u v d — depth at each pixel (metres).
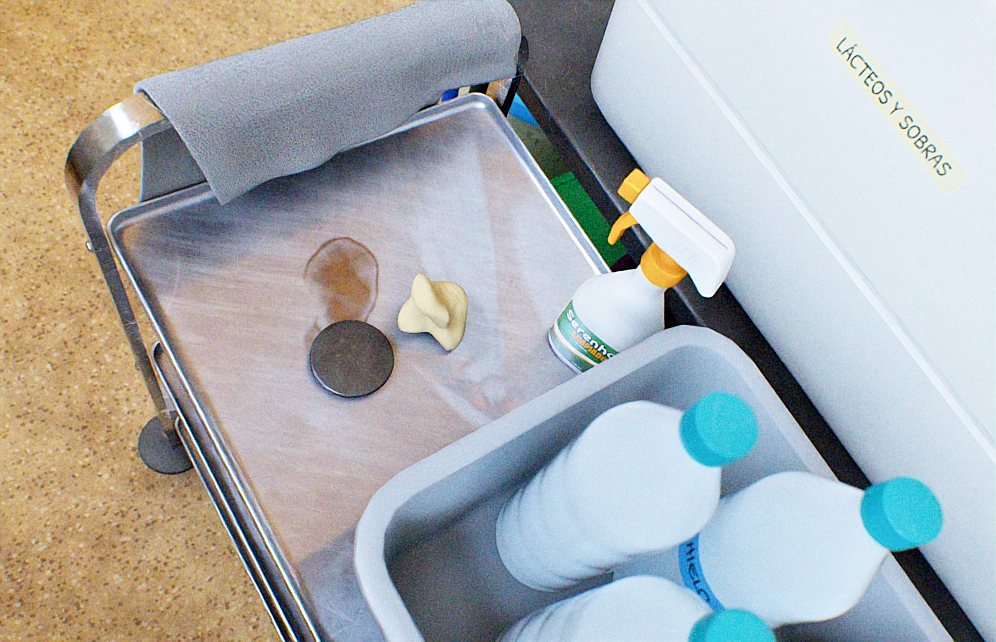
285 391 0.659
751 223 0.719
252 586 1.236
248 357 0.663
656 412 0.448
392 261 0.733
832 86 0.583
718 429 0.393
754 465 0.629
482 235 0.769
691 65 0.698
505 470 0.605
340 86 0.627
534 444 0.591
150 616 1.186
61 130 1.474
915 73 0.525
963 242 0.548
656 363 0.608
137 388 1.317
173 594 1.205
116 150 0.569
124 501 1.242
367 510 0.497
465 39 0.667
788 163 0.650
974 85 0.496
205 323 0.666
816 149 0.620
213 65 0.584
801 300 0.708
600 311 0.650
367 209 0.749
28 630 1.141
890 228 0.594
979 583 0.674
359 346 0.678
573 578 0.569
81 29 1.573
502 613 0.624
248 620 1.215
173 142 0.647
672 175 0.786
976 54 0.487
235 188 0.662
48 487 1.223
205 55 1.619
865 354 0.670
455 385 0.698
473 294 0.740
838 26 0.558
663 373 0.643
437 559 0.629
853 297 0.653
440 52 0.664
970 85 0.498
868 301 0.641
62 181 1.433
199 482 1.280
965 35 0.488
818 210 0.644
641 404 0.473
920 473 0.676
